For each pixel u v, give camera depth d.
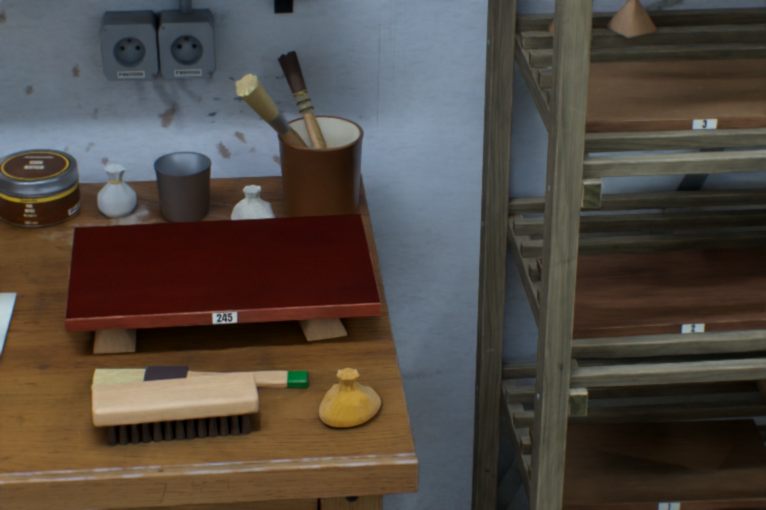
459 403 2.528
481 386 2.440
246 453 1.732
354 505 1.797
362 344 1.921
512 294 2.451
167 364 1.882
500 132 2.262
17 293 2.021
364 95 2.290
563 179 1.814
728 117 1.894
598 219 2.286
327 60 2.263
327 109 2.294
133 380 1.833
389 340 1.928
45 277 2.056
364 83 2.282
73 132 2.276
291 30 2.239
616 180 2.383
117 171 2.186
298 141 2.144
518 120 2.328
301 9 2.227
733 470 2.206
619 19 2.163
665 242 2.235
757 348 2.022
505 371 2.452
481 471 2.508
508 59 2.215
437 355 2.486
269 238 2.023
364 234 2.033
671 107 1.916
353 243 2.013
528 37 2.154
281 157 2.170
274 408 1.805
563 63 1.754
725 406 2.365
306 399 1.820
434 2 2.239
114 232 2.036
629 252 2.236
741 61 2.040
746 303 2.058
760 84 1.977
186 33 2.177
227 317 1.876
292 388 1.839
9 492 1.694
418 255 2.408
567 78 1.762
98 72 2.241
